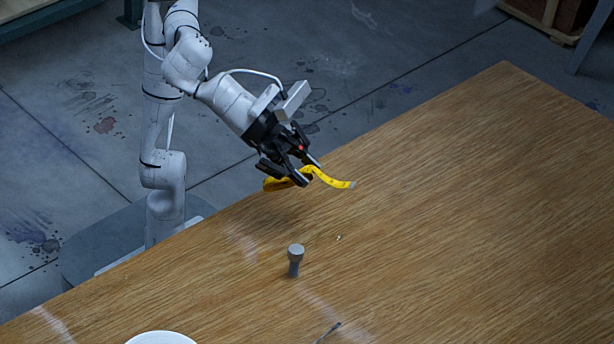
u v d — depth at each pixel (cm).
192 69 204.6
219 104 205.4
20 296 308.6
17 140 356.4
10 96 372.6
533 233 217.1
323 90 372.6
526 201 223.5
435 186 227.1
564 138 236.9
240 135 207.5
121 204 334.7
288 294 206.8
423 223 219.6
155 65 235.0
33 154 351.5
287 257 213.6
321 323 201.6
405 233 217.7
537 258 212.4
